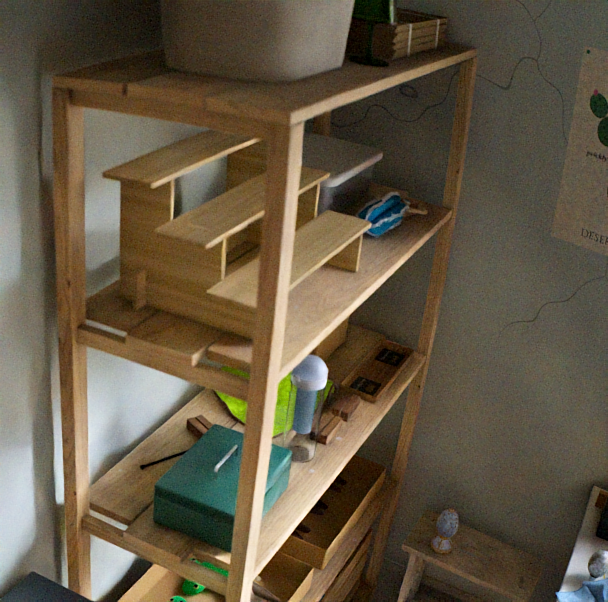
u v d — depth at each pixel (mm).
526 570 2341
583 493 2258
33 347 1545
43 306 1523
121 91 1194
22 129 1293
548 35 1669
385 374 2181
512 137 1871
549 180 1873
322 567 2242
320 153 1921
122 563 2179
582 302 1987
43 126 1330
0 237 1357
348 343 2310
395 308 2335
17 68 1223
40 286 1494
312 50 1235
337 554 2297
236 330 1454
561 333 2069
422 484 2584
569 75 1693
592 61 1640
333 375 2178
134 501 1792
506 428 2314
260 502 1506
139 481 1843
